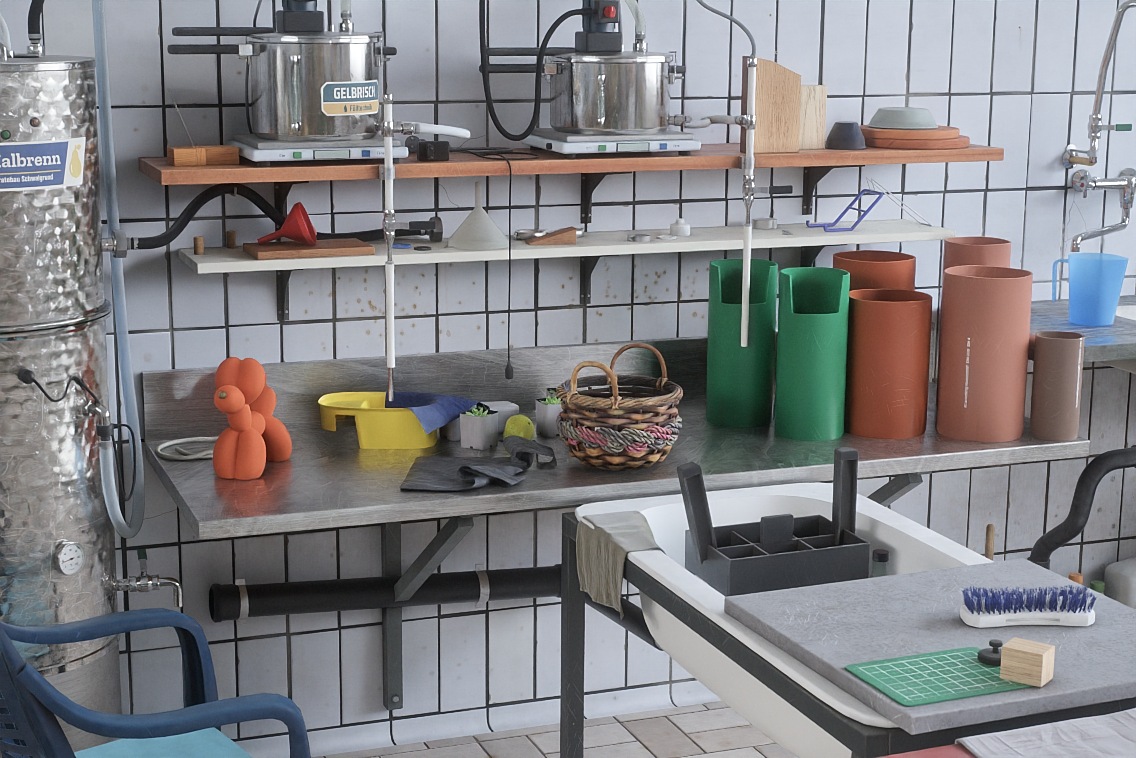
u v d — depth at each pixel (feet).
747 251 14.175
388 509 12.326
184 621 11.821
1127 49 16.387
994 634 9.932
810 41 15.291
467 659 15.280
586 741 15.152
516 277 14.786
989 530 16.308
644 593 11.417
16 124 11.514
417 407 13.698
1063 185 16.428
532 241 14.146
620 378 13.694
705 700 16.041
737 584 11.674
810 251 15.560
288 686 14.783
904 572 12.097
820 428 14.095
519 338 14.896
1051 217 16.446
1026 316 14.054
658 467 13.318
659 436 13.033
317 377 14.314
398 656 14.915
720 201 15.292
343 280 14.294
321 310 14.279
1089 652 9.673
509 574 14.938
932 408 15.260
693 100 15.029
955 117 15.910
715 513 12.869
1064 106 16.273
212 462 13.357
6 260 11.630
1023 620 10.071
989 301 13.910
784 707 10.281
